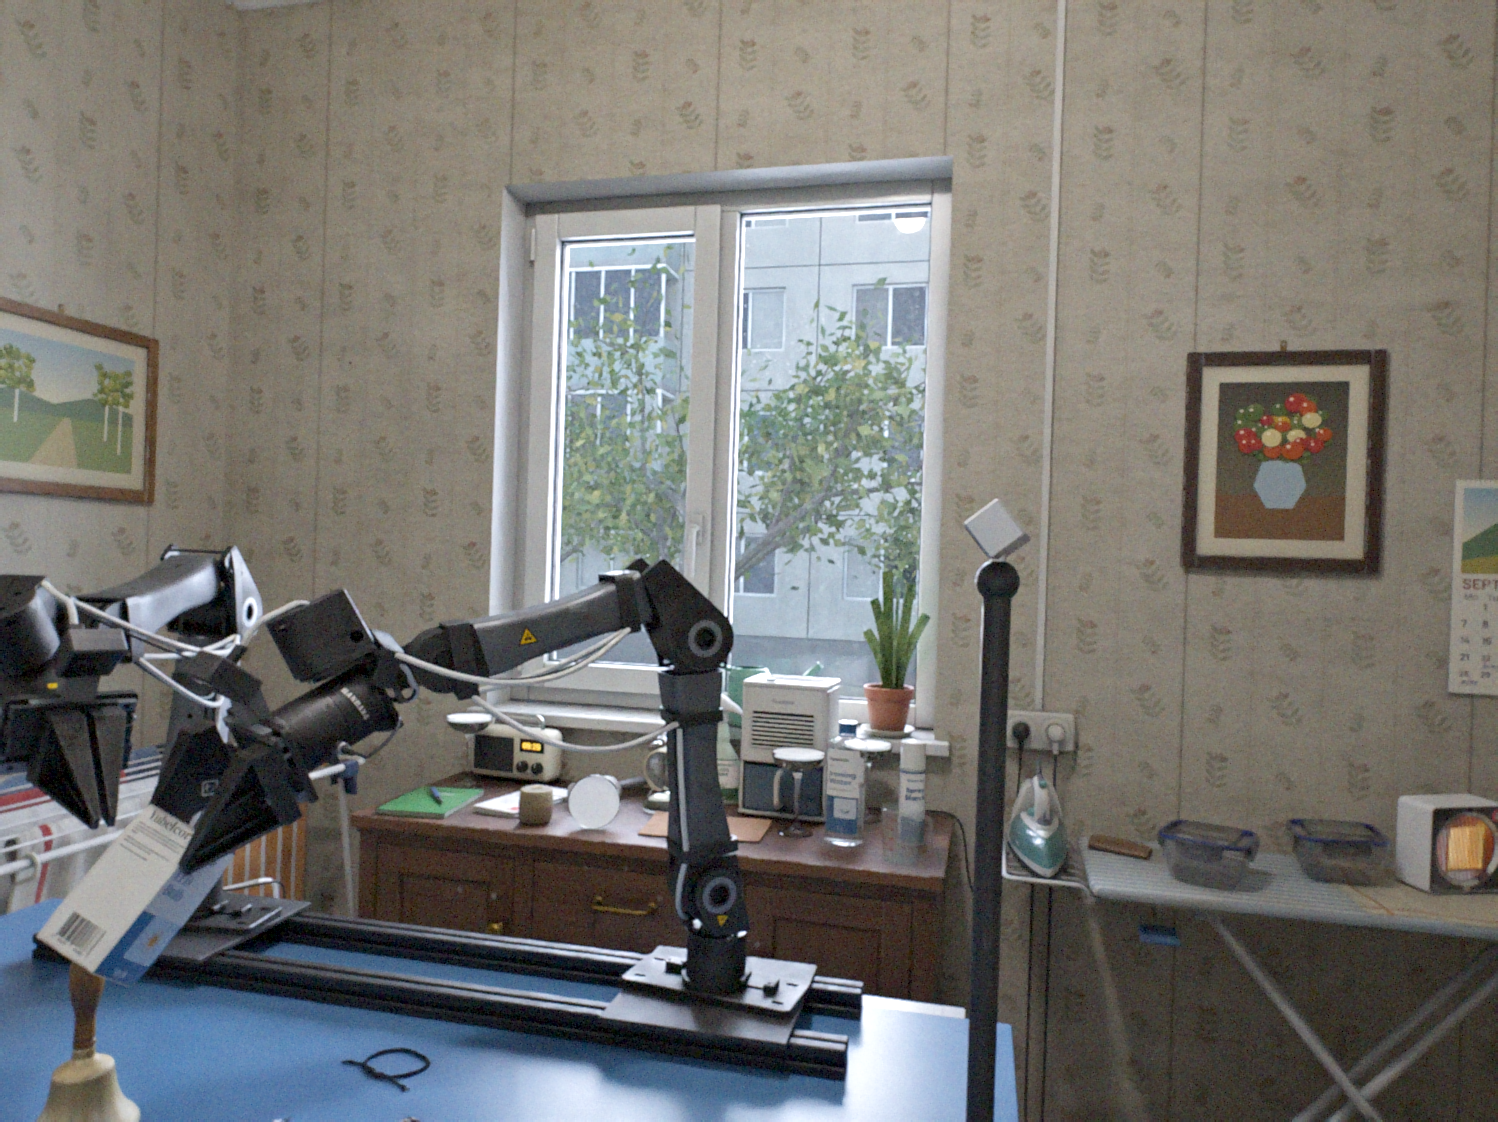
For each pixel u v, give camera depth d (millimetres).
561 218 2529
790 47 2285
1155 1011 2087
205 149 2559
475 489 2475
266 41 2628
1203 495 2059
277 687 2613
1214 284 2064
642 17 2373
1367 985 1991
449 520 2492
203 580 1144
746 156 2309
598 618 961
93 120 2243
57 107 2157
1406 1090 1974
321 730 843
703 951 1024
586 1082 927
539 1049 986
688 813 1010
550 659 2564
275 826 786
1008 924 2160
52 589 874
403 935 1193
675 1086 925
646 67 2370
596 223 2506
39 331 2123
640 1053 985
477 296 2476
